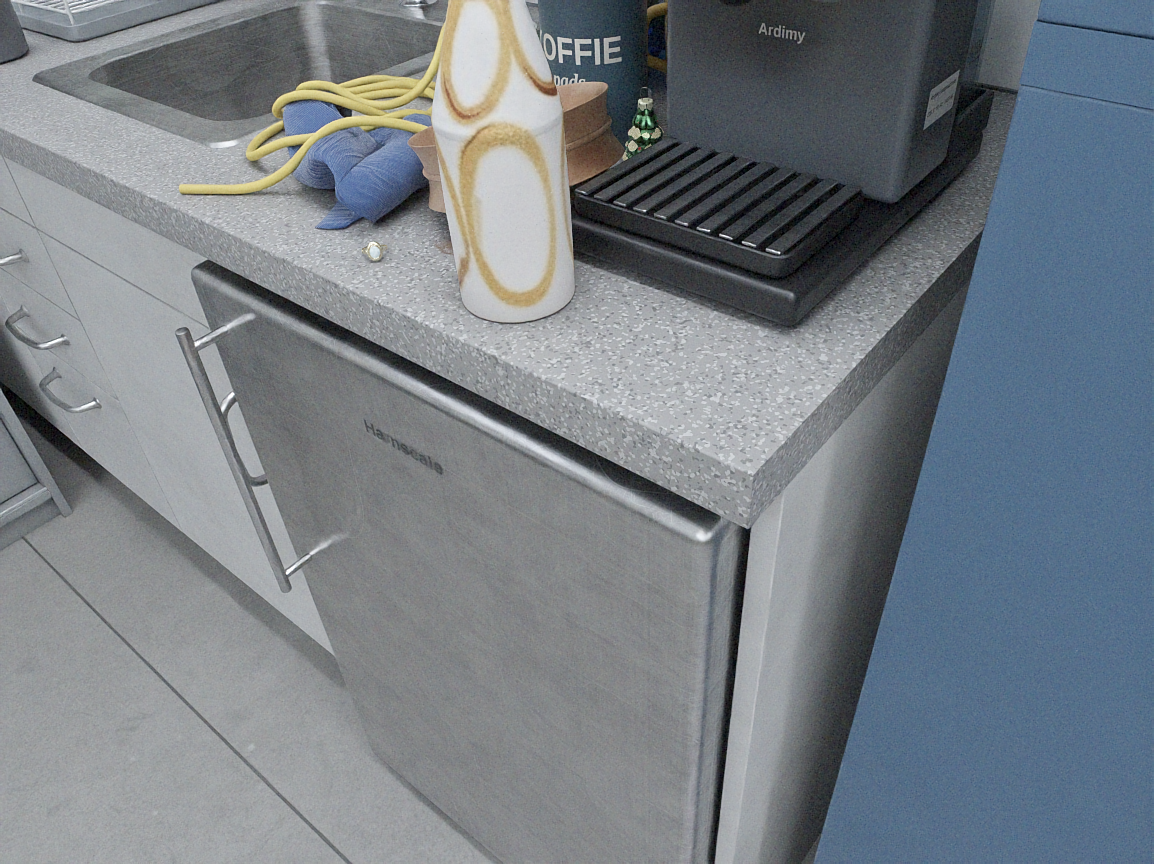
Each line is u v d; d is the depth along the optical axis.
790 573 0.566
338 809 1.262
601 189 0.615
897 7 0.516
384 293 0.593
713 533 0.504
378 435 0.694
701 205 0.562
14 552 1.688
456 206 0.517
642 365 0.516
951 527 0.493
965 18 0.557
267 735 1.360
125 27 1.158
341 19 1.201
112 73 1.054
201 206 0.715
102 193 0.803
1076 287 0.378
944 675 0.559
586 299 0.575
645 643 0.599
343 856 1.212
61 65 1.036
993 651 0.521
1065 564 0.457
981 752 0.575
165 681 1.448
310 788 1.289
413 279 0.606
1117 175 0.345
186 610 1.559
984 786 0.591
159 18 1.191
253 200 0.719
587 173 0.601
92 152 0.822
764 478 0.456
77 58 1.069
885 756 0.644
